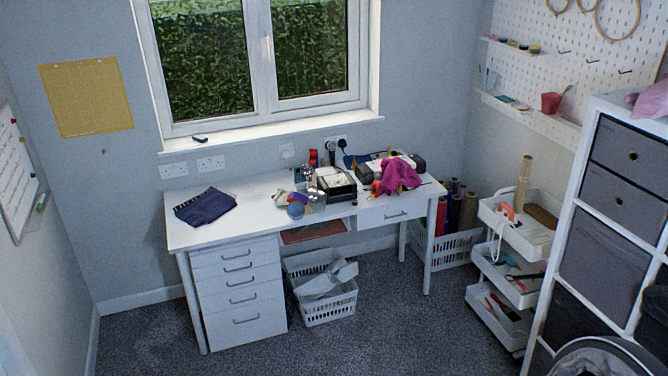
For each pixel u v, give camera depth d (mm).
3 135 1903
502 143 2726
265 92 2676
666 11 1678
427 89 2818
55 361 2005
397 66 2687
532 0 2270
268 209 2398
